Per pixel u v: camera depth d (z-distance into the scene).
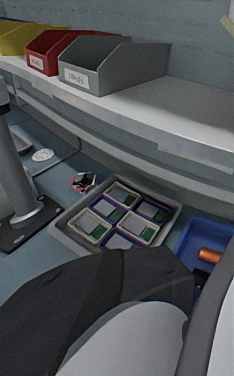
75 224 0.259
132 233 0.287
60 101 0.493
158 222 0.336
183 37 0.338
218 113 0.232
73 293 0.064
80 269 0.076
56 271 0.075
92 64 0.273
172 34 0.342
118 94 0.225
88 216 0.284
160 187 0.446
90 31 0.363
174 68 0.358
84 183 0.355
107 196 0.349
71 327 0.054
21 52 0.289
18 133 0.410
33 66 0.231
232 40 0.318
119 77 0.231
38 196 0.291
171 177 0.408
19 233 0.233
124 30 0.366
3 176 0.209
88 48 0.257
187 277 0.073
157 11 0.338
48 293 0.067
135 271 0.075
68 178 0.365
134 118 0.178
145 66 0.285
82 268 0.077
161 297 0.063
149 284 0.066
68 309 0.059
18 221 0.234
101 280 0.067
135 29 0.359
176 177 0.404
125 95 0.228
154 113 0.198
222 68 0.335
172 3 0.327
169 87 0.295
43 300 0.065
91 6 0.374
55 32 0.279
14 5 0.463
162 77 0.345
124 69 0.237
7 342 0.057
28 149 0.382
